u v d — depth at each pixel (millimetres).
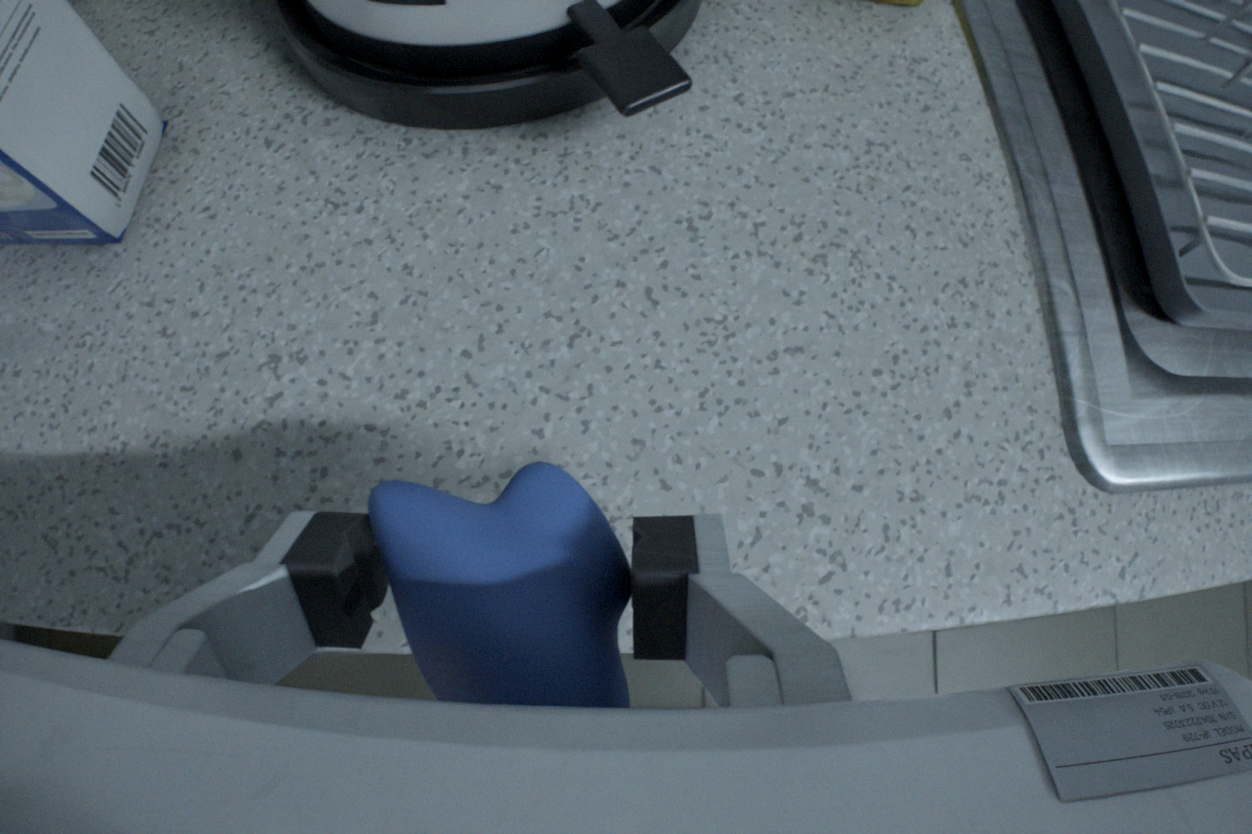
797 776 53
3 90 138
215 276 211
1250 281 199
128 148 203
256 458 198
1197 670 57
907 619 197
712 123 231
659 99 187
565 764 55
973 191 231
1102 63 233
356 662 989
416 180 221
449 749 56
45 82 154
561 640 93
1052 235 225
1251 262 233
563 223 219
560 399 207
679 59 237
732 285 217
